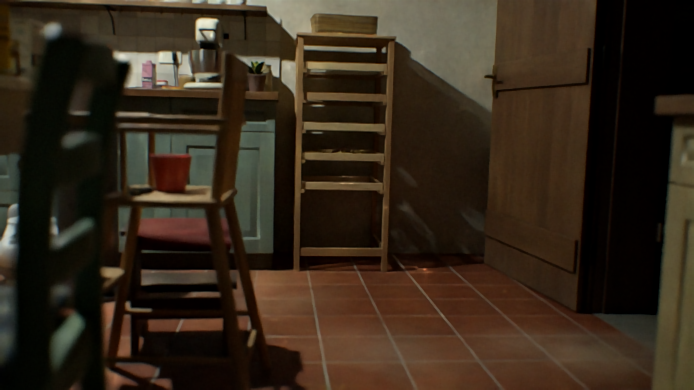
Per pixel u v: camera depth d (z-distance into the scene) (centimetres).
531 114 322.8
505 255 350.3
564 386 204.5
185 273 246.1
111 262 284.8
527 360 226.6
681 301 153.7
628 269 283.8
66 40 76.7
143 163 333.1
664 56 274.7
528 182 325.6
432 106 394.7
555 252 297.0
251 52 380.2
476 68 394.5
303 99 337.9
